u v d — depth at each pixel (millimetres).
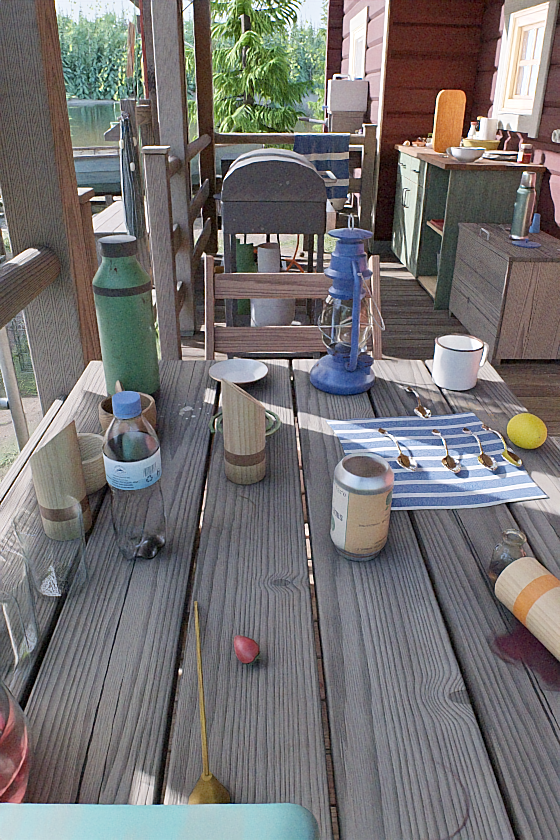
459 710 537
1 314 953
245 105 9318
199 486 844
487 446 944
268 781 479
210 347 1468
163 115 2926
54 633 611
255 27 9432
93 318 1401
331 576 689
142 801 463
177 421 1009
